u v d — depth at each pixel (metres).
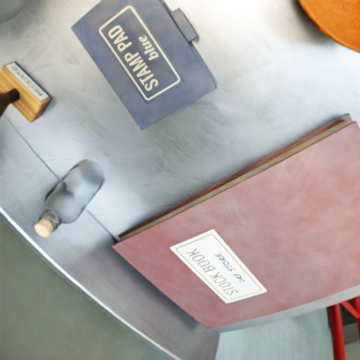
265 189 0.253
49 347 0.253
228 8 0.196
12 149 0.293
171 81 0.223
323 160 0.224
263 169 0.245
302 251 0.283
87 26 0.209
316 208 0.251
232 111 0.243
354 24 0.162
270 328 0.680
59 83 0.262
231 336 0.527
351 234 0.258
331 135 0.211
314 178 0.235
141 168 0.297
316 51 0.197
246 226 0.281
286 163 0.234
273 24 0.195
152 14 0.195
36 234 0.277
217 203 0.273
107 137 0.286
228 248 0.302
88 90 0.261
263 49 0.208
